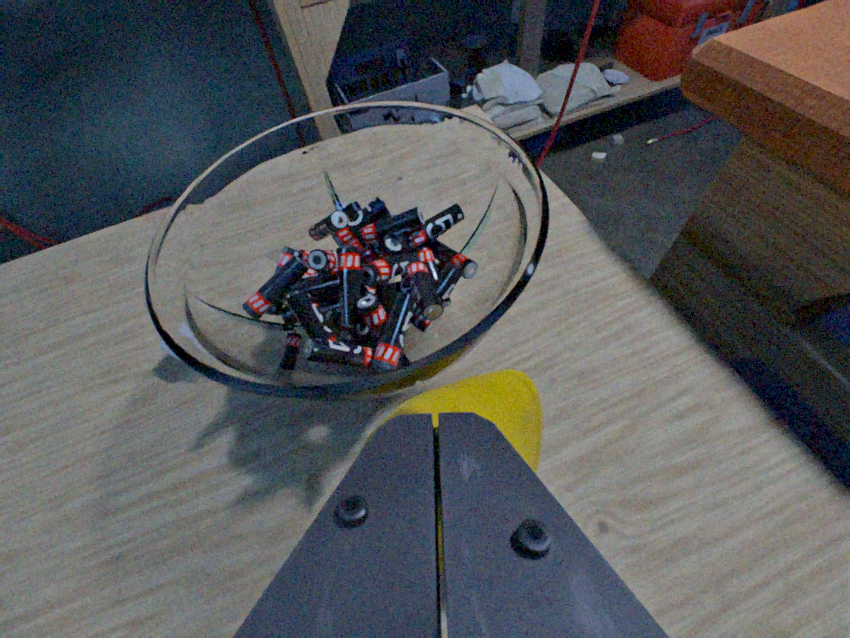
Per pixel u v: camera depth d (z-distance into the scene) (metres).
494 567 0.062
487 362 0.318
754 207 0.328
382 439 0.093
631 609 0.055
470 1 2.670
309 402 0.316
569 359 0.311
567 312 0.336
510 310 0.344
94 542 0.274
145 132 2.145
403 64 1.207
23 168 2.088
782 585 0.217
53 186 1.940
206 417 0.319
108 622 0.245
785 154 0.267
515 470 0.081
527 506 0.073
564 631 0.053
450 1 2.712
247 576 0.251
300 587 0.061
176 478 0.293
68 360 0.370
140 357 0.362
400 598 0.059
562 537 0.066
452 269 0.239
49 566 0.268
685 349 0.304
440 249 0.272
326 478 0.281
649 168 1.491
